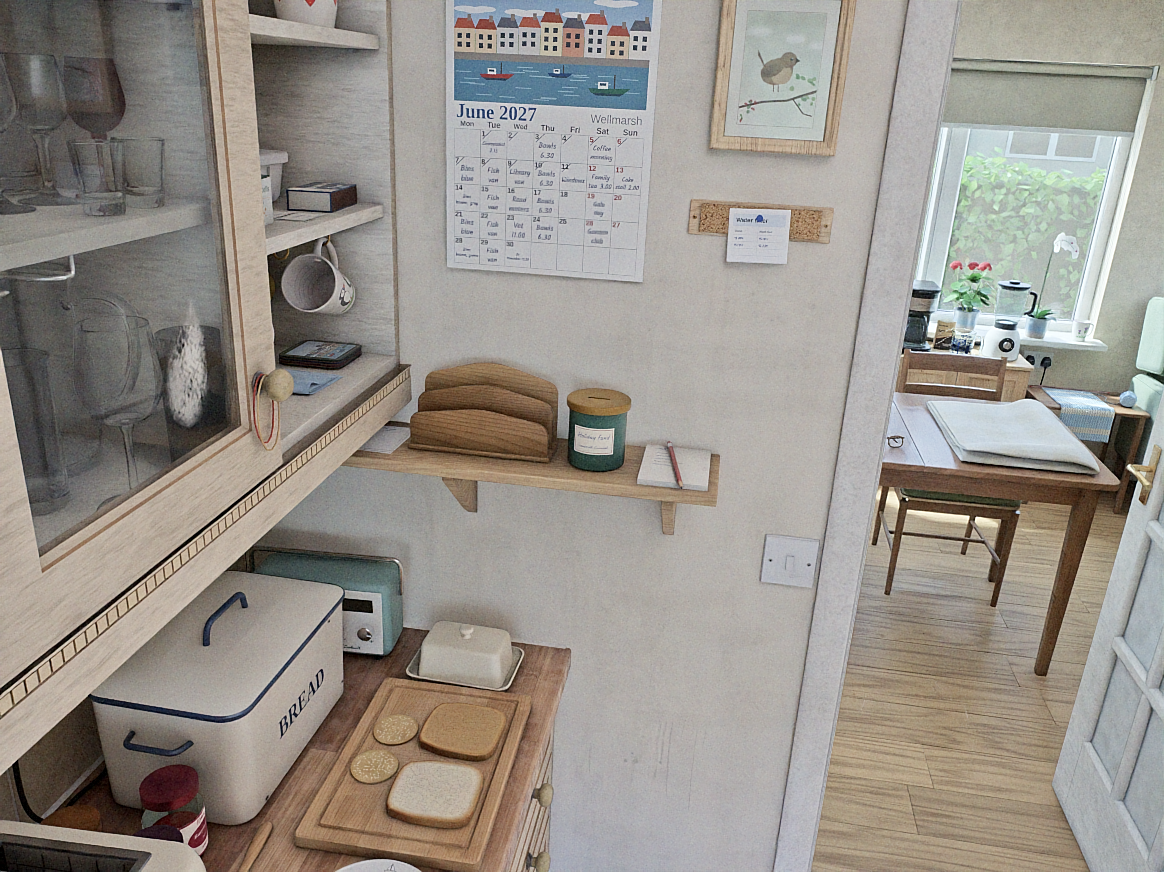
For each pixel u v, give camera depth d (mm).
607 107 1280
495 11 1262
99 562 746
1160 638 2121
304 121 1338
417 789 1218
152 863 891
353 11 1275
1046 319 4678
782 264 1320
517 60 1278
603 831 1731
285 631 1273
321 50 1300
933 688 3072
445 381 1422
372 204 1352
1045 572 3883
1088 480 2874
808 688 1533
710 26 1229
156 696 1135
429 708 1397
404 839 1157
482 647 1475
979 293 4663
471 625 1501
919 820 2502
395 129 1344
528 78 1284
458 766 1263
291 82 1322
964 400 3599
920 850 2401
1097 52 4271
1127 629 2318
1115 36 4238
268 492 1028
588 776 1692
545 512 1520
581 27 1251
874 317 1308
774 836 1670
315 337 1453
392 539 1586
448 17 1274
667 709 1613
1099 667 2417
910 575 3803
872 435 1372
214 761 1145
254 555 1644
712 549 1493
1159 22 4191
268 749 1208
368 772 1257
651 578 1529
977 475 2909
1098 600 3680
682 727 1621
